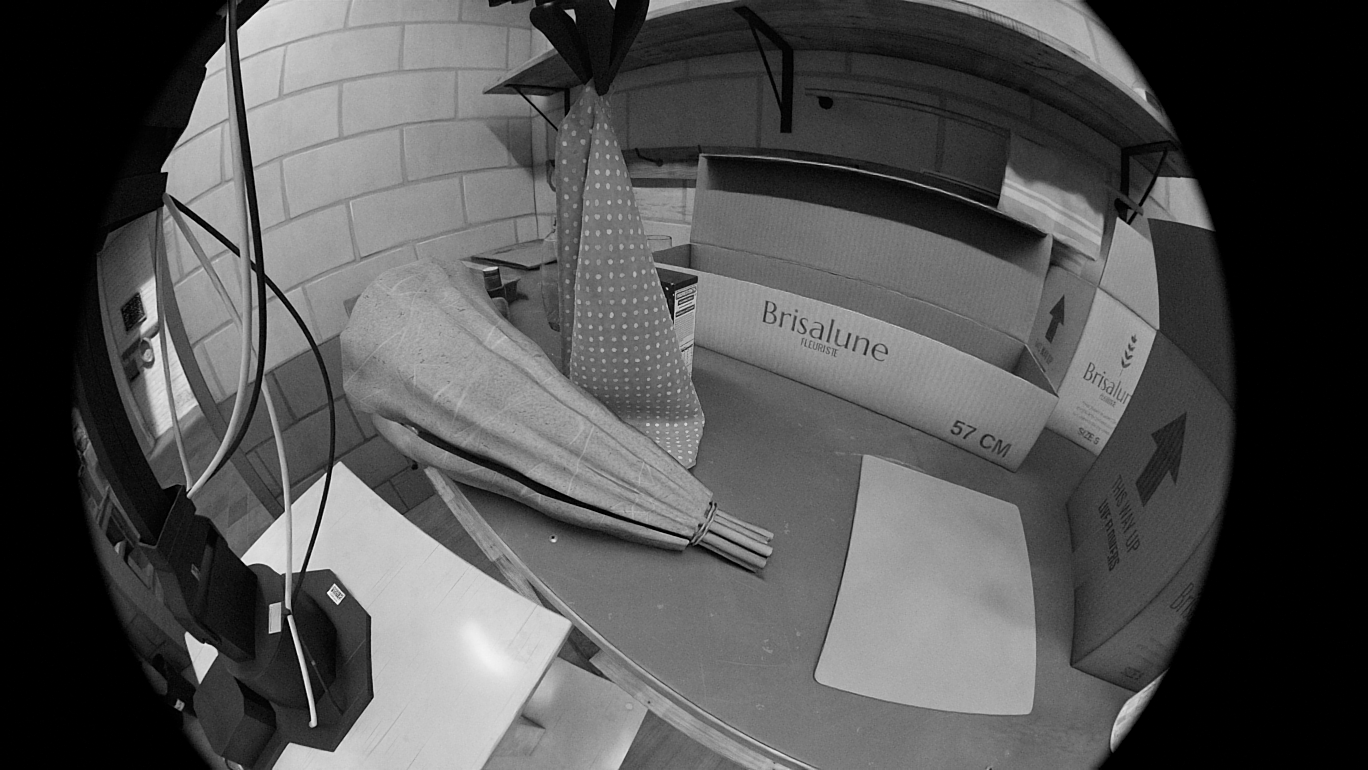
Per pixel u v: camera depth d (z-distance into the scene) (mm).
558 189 215
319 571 234
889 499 250
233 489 1055
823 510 251
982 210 288
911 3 173
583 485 207
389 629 216
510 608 259
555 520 246
